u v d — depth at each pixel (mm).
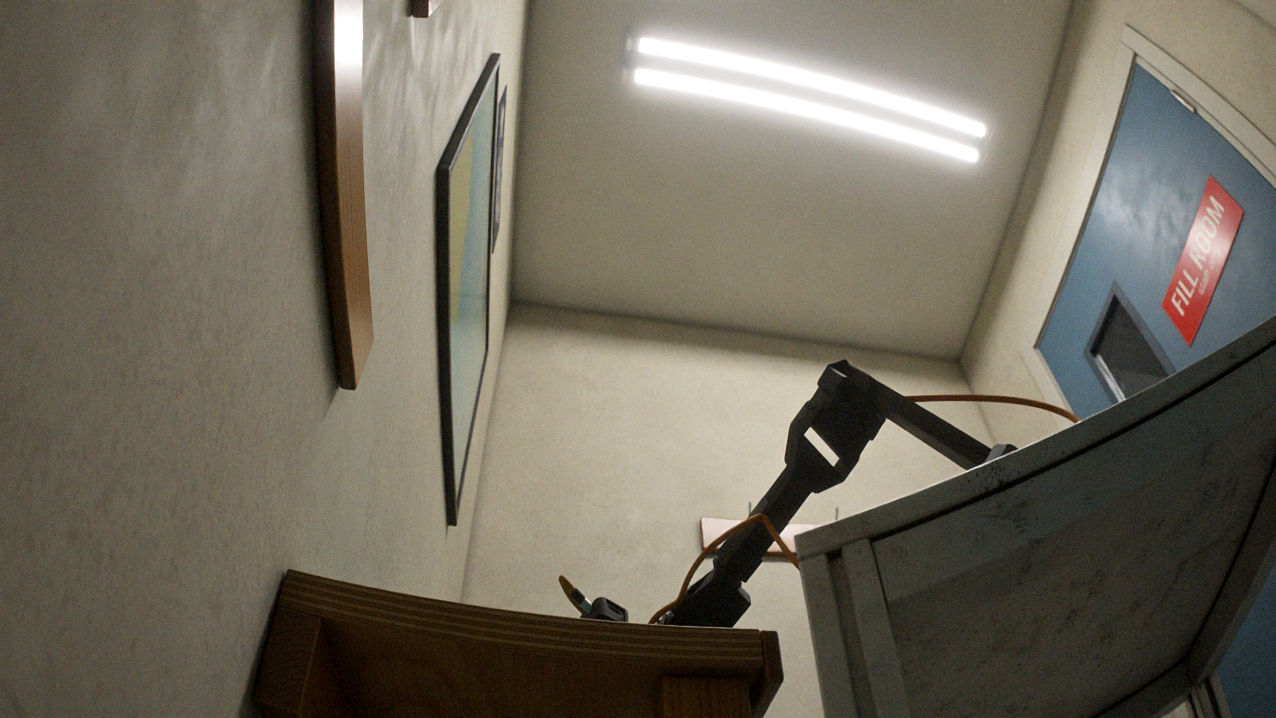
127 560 233
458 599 1490
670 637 468
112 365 222
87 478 202
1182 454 280
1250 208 1048
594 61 1939
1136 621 443
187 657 286
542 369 2152
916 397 795
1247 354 288
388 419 763
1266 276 997
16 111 136
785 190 2169
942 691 451
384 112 617
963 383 2458
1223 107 1108
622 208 2197
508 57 1538
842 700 286
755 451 2042
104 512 215
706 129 2059
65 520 184
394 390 784
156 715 244
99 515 211
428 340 973
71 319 188
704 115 2035
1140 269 1510
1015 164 2098
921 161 2107
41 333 168
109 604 213
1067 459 321
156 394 263
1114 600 414
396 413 803
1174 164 1346
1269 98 929
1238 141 1073
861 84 1918
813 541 353
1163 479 281
